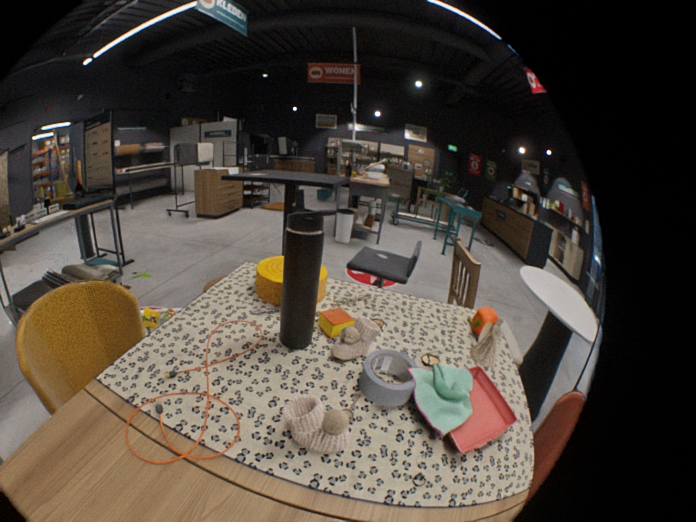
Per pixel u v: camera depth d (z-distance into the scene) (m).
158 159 7.280
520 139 5.787
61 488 0.227
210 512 0.266
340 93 8.884
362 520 0.250
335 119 9.446
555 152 3.267
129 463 0.313
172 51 4.141
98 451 0.317
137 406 0.414
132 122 5.925
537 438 0.357
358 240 3.901
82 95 4.013
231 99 9.661
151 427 0.381
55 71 2.996
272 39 5.440
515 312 2.120
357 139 9.479
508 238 4.455
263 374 0.508
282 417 0.419
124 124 5.711
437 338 0.603
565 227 3.592
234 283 0.844
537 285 0.929
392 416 0.410
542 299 0.793
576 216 2.816
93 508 0.222
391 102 8.257
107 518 0.216
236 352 0.563
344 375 0.507
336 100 9.081
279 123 10.385
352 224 3.925
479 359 0.502
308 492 0.299
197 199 4.729
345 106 9.061
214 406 0.434
